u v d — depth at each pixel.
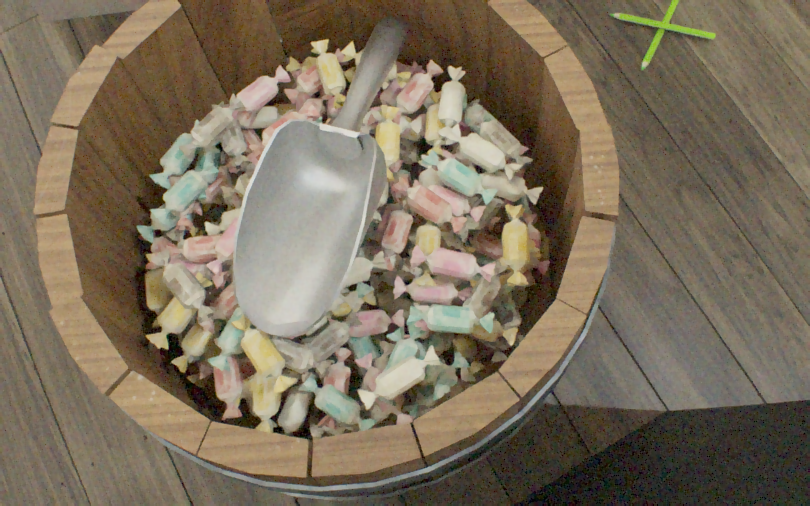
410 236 0.475
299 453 0.306
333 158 0.414
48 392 0.866
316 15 0.464
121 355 0.324
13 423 0.854
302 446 0.307
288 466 0.304
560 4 1.036
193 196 0.428
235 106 0.429
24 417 0.856
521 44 0.384
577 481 0.743
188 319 0.407
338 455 0.310
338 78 0.448
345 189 0.420
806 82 0.994
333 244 0.397
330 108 0.490
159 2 0.385
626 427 0.848
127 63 0.382
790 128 0.971
